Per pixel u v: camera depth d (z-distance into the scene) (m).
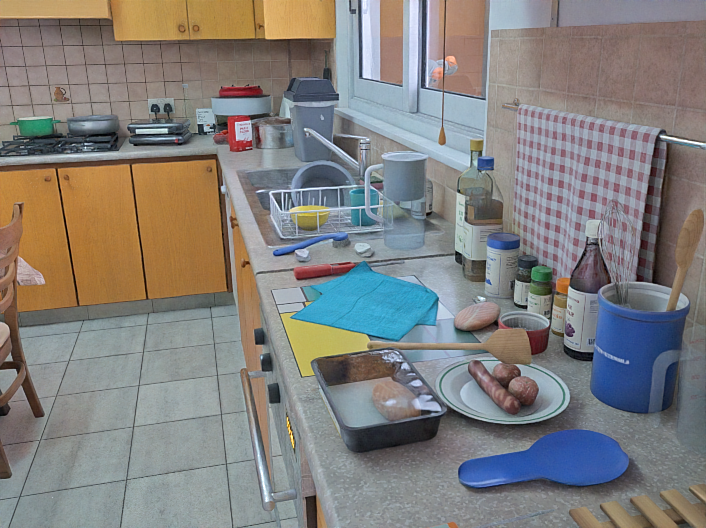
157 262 3.583
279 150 3.325
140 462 2.398
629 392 0.948
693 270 1.006
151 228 3.519
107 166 3.369
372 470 0.840
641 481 0.810
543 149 1.310
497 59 1.574
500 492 0.795
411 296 1.379
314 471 0.855
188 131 3.704
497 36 1.563
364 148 2.480
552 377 1.024
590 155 1.155
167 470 2.351
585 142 1.166
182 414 2.704
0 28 3.577
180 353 3.236
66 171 3.329
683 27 0.980
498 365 1.018
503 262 1.362
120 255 3.524
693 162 0.986
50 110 3.761
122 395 2.858
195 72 3.885
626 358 0.936
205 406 2.760
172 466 2.372
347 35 3.227
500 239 1.362
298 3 3.151
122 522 2.099
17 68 3.656
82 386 2.940
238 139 3.269
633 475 0.821
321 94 2.865
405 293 1.392
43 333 3.488
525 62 1.445
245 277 2.299
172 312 3.732
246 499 2.195
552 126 1.268
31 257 3.416
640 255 1.081
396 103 2.629
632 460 0.851
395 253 1.691
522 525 0.741
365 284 1.462
